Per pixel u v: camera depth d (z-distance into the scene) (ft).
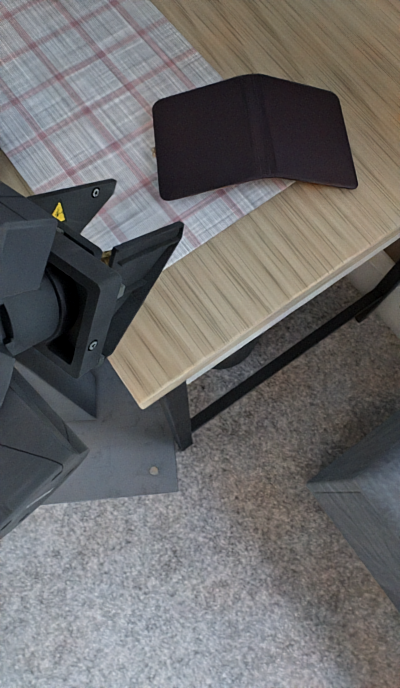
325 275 1.385
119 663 3.220
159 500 3.529
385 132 1.536
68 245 0.881
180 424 2.401
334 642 3.292
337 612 3.346
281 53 1.619
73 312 0.931
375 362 3.884
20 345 0.854
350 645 3.290
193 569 3.401
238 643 3.274
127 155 1.477
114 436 3.615
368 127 1.540
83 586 3.350
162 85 1.559
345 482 2.504
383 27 1.666
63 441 0.659
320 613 3.342
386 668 3.255
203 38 1.629
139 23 1.633
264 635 3.293
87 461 3.557
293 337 3.927
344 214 1.444
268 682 3.212
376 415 3.758
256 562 3.425
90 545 3.428
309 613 3.340
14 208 0.534
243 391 3.176
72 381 2.994
